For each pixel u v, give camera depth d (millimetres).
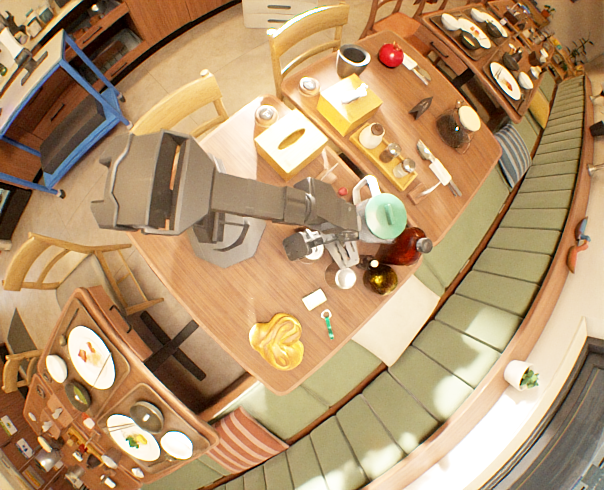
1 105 352
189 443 549
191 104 632
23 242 1094
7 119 377
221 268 626
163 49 1289
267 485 707
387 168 681
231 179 255
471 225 1038
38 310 1108
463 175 726
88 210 1215
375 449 621
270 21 1317
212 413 1020
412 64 706
